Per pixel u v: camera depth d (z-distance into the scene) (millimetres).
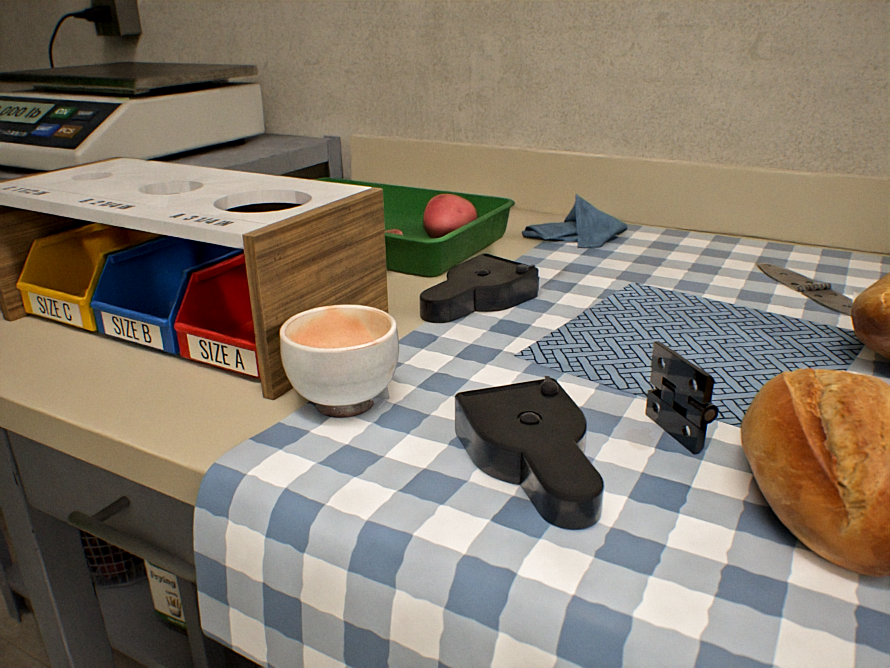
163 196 655
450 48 1115
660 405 541
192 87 1162
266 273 557
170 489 533
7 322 751
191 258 790
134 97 1042
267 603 480
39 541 779
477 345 683
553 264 892
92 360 667
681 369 511
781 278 828
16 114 1061
